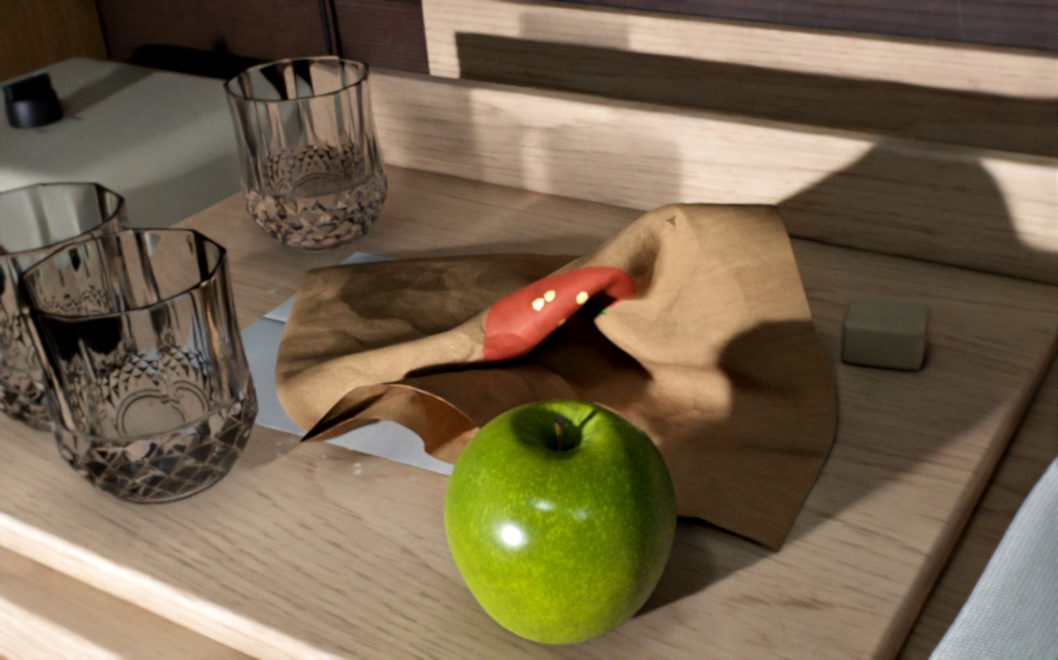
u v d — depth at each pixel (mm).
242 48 1161
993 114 796
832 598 455
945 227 662
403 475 538
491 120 787
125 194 889
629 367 589
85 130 950
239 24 1149
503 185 808
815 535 486
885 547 477
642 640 442
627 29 911
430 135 818
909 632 463
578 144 761
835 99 849
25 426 592
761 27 859
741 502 495
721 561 476
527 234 742
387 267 689
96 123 962
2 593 516
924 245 673
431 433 534
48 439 581
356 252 734
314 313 635
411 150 833
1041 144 789
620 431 422
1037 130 786
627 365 590
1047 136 784
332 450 558
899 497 503
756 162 703
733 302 530
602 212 763
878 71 824
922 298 644
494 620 456
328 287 669
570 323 592
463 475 419
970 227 655
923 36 819
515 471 408
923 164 653
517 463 410
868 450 532
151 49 1229
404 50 1058
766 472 513
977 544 503
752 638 440
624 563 404
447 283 651
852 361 589
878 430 544
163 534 513
